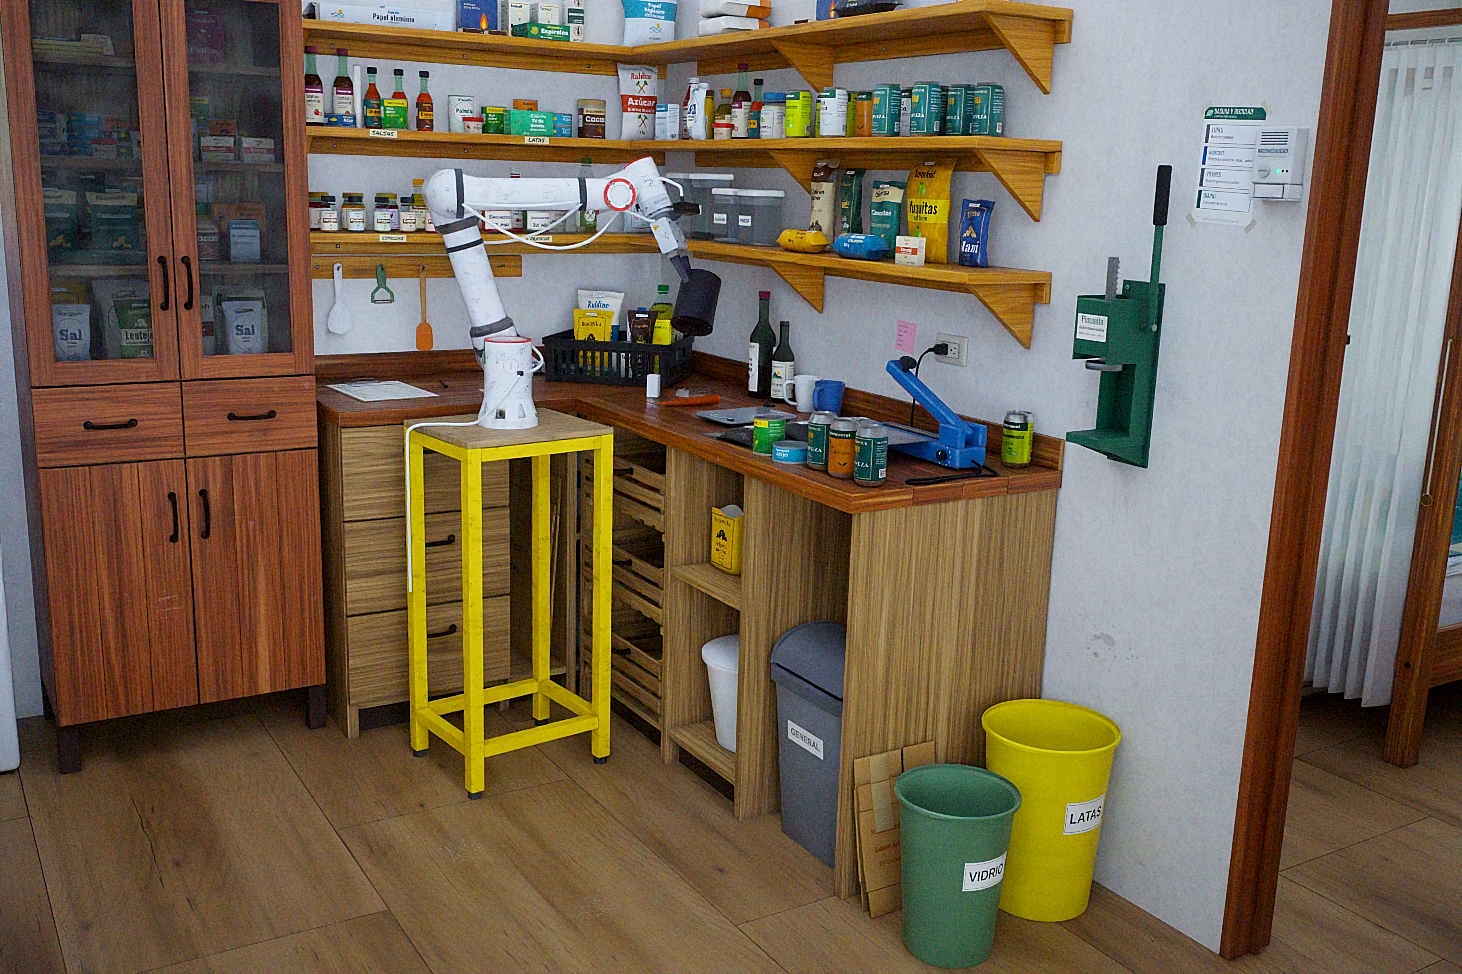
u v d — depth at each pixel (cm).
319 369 397.8
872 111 316.7
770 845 317.1
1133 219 279.6
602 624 348.9
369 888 292.8
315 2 378.6
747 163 397.0
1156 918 290.5
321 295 395.5
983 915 267.6
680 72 429.5
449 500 367.7
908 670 290.8
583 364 404.7
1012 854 286.6
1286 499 254.7
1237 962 274.9
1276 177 245.7
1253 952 277.5
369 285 402.2
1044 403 306.0
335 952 268.6
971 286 292.4
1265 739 266.5
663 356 398.4
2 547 364.8
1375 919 292.9
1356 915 294.3
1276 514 256.1
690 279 345.2
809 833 313.0
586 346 402.5
